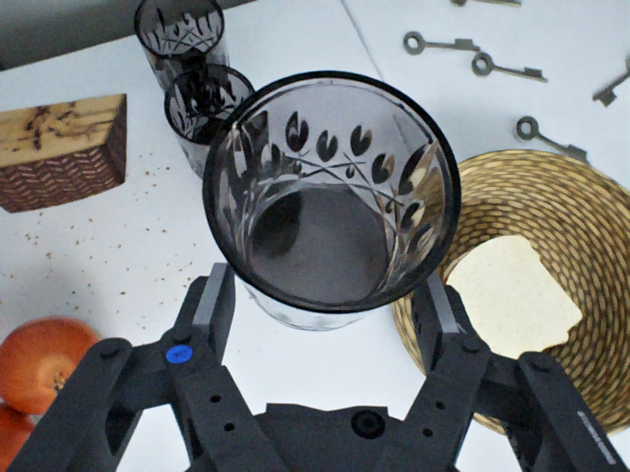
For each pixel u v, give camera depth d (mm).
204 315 152
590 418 123
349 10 585
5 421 378
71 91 520
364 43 576
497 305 445
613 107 574
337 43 566
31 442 111
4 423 377
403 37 577
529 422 142
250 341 463
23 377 374
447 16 591
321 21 573
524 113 561
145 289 468
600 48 596
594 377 464
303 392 454
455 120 551
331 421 120
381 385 462
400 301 398
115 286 467
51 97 516
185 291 471
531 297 450
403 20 584
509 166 465
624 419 391
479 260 456
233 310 185
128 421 139
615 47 598
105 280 468
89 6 777
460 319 162
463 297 445
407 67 565
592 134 561
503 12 599
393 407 457
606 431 384
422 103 553
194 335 143
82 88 522
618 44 600
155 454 429
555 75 580
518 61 581
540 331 442
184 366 132
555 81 577
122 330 456
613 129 565
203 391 119
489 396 142
